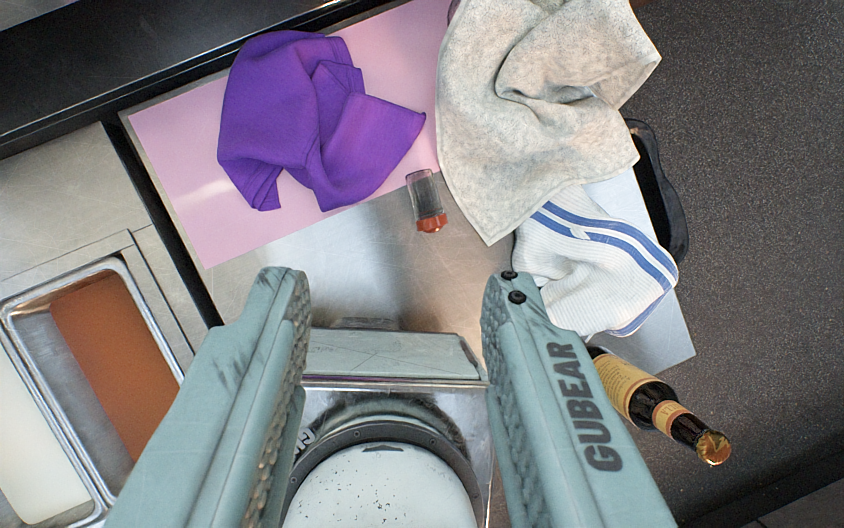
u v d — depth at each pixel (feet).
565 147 1.861
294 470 1.000
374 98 1.690
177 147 1.725
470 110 1.578
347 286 1.858
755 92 4.930
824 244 5.219
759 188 5.063
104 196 1.729
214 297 1.812
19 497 1.957
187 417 0.220
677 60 4.806
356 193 1.720
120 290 1.923
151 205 1.802
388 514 0.865
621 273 1.804
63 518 1.912
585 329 1.783
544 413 0.239
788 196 5.108
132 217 1.747
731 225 5.082
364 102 1.671
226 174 1.753
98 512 1.843
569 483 0.206
